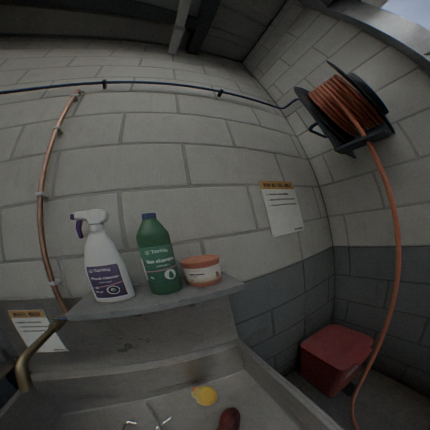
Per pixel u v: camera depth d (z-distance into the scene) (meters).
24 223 0.277
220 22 0.431
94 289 0.256
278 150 0.721
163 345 0.353
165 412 0.167
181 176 0.501
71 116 0.358
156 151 0.480
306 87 0.599
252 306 0.520
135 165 0.447
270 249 0.590
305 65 0.500
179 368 0.311
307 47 0.400
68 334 0.245
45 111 0.305
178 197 0.486
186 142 0.529
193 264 0.339
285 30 0.400
